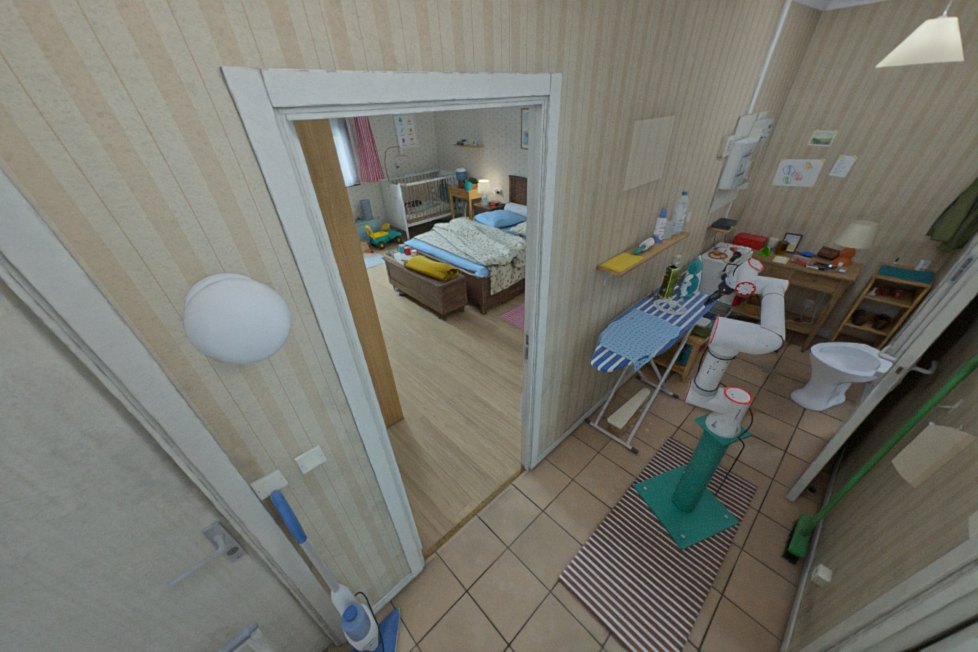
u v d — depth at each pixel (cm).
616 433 259.0
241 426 92.5
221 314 65.7
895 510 134.7
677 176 215.8
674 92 174.7
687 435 257.4
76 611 87.3
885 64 185.4
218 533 102.8
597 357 193.2
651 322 219.9
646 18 138.8
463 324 387.6
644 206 201.2
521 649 161.6
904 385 201.0
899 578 111.3
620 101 148.0
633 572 185.2
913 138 267.1
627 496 219.2
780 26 227.2
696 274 240.7
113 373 70.5
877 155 281.3
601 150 152.3
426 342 361.7
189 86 63.0
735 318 383.5
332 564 138.8
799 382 299.6
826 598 148.0
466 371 323.0
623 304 236.5
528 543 199.0
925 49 175.0
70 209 59.7
